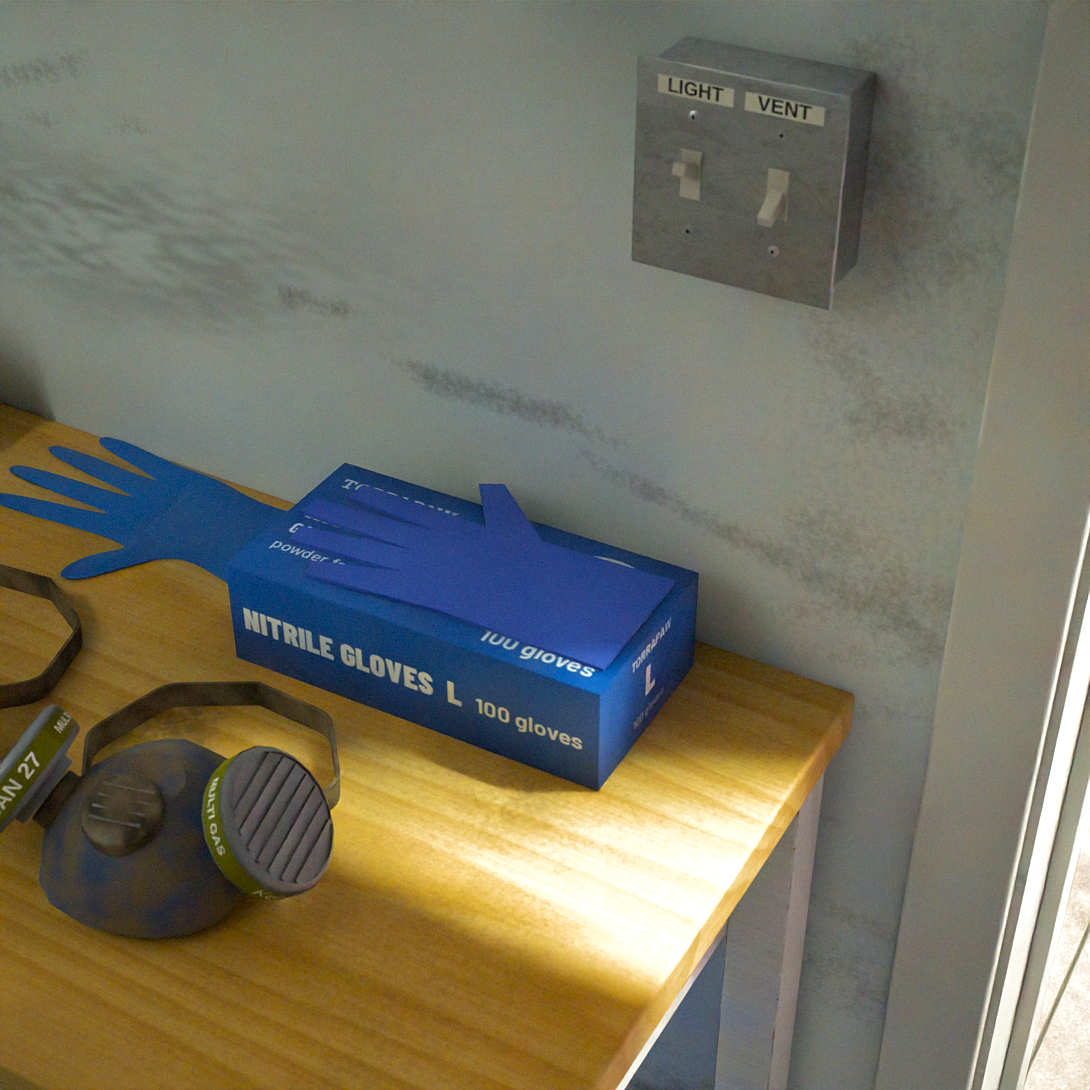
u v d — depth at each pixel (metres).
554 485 1.110
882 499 0.994
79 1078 0.844
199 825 0.906
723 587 1.084
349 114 1.043
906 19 0.849
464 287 1.066
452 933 0.917
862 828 1.128
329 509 1.096
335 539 1.071
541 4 0.943
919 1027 1.173
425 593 1.028
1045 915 1.182
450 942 0.912
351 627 1.029
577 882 0.945
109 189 1.173
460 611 1.014
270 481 1.240
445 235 1.053
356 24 1.008
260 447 1.227
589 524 1.112
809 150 0.855
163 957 0.904
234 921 0.923
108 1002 0.881
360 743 1.033
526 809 0.990
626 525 1.098
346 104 1.040
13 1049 0.858
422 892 0.940
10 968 0.898
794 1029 1.258
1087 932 2.131
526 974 0.895
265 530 1.083
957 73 0.850
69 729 0.926
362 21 1.005
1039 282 0.867
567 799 0.996
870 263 0.924
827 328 0.956
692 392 1.022
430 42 0.989
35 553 1.184
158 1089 0.839
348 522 1.085
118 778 0.906
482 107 0.994
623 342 1.028
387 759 1.022
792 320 0.964
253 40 1.051
